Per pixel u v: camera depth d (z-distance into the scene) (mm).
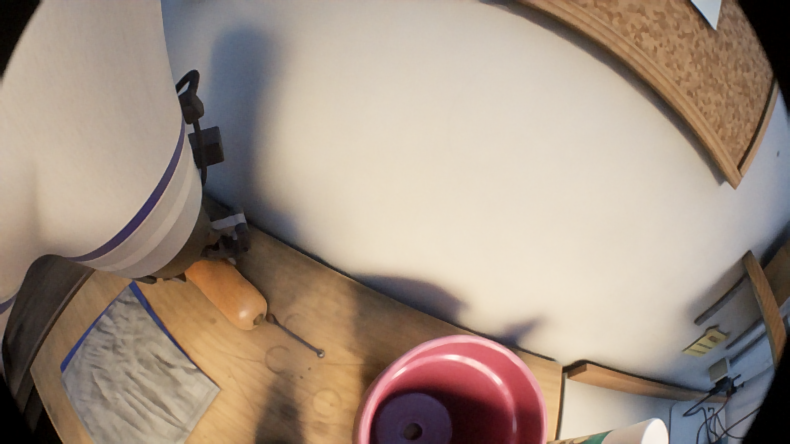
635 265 165
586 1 72
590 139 132
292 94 198
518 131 153
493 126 158
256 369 216
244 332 240
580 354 276
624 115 109
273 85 198
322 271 322
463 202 207
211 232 175
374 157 212
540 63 118
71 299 166
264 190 300
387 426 198
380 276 318
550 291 228
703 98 57
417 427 210
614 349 242
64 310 133
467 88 149
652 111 95
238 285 231
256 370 215
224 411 172
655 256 149
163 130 64
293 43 165
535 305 249
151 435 114
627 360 246
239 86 210
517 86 134
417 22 130
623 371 266
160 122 60
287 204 299
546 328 266
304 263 324
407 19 131
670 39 53
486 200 197
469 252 238
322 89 187
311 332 263
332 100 190
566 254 195
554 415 228
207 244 184
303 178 260
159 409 139
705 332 143
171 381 167
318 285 307
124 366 148
